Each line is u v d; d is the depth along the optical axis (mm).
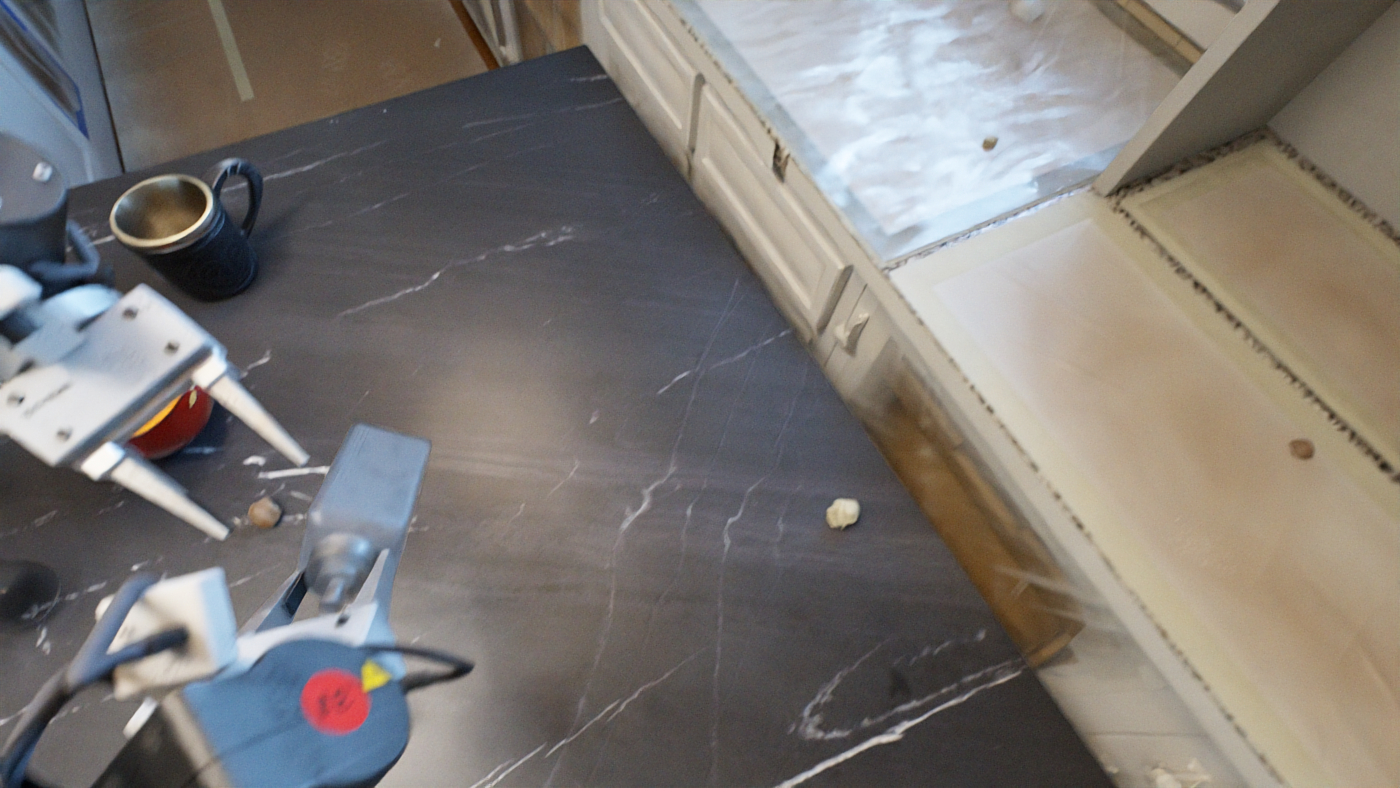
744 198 930
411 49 2154
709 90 905
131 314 357
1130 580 567
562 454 670
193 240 642
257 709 199
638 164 856
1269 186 805
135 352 357
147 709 279
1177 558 580
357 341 711
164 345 363
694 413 701
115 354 354
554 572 617
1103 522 589
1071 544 603
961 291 696
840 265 784
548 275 767
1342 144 802
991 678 602
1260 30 599
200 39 2106
